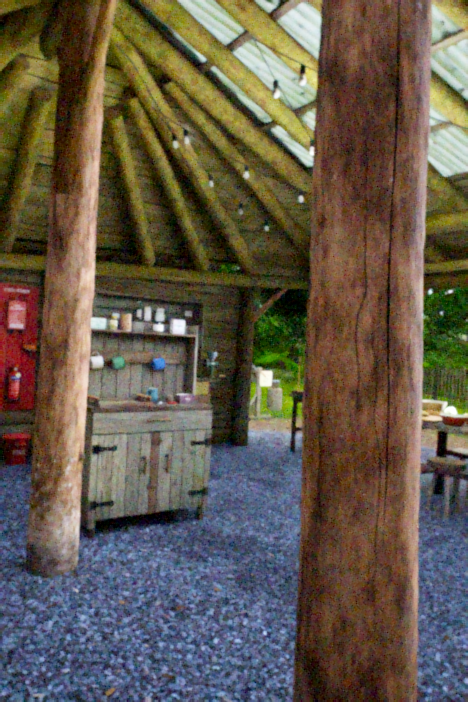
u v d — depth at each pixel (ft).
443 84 10.566
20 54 11.456
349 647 3.372
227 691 6.551
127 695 6.433
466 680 7.023
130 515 11.703
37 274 18.271
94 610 8.324
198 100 12.685
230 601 8.837
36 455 9.422
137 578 9.487
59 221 9.166
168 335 13.025
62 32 9.170
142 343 13.107
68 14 9.053
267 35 9.997
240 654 7.349
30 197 15.975
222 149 14.726
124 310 19.999
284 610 8.643
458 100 10.861
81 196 9.162
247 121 13.768
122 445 11.529
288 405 38.722
